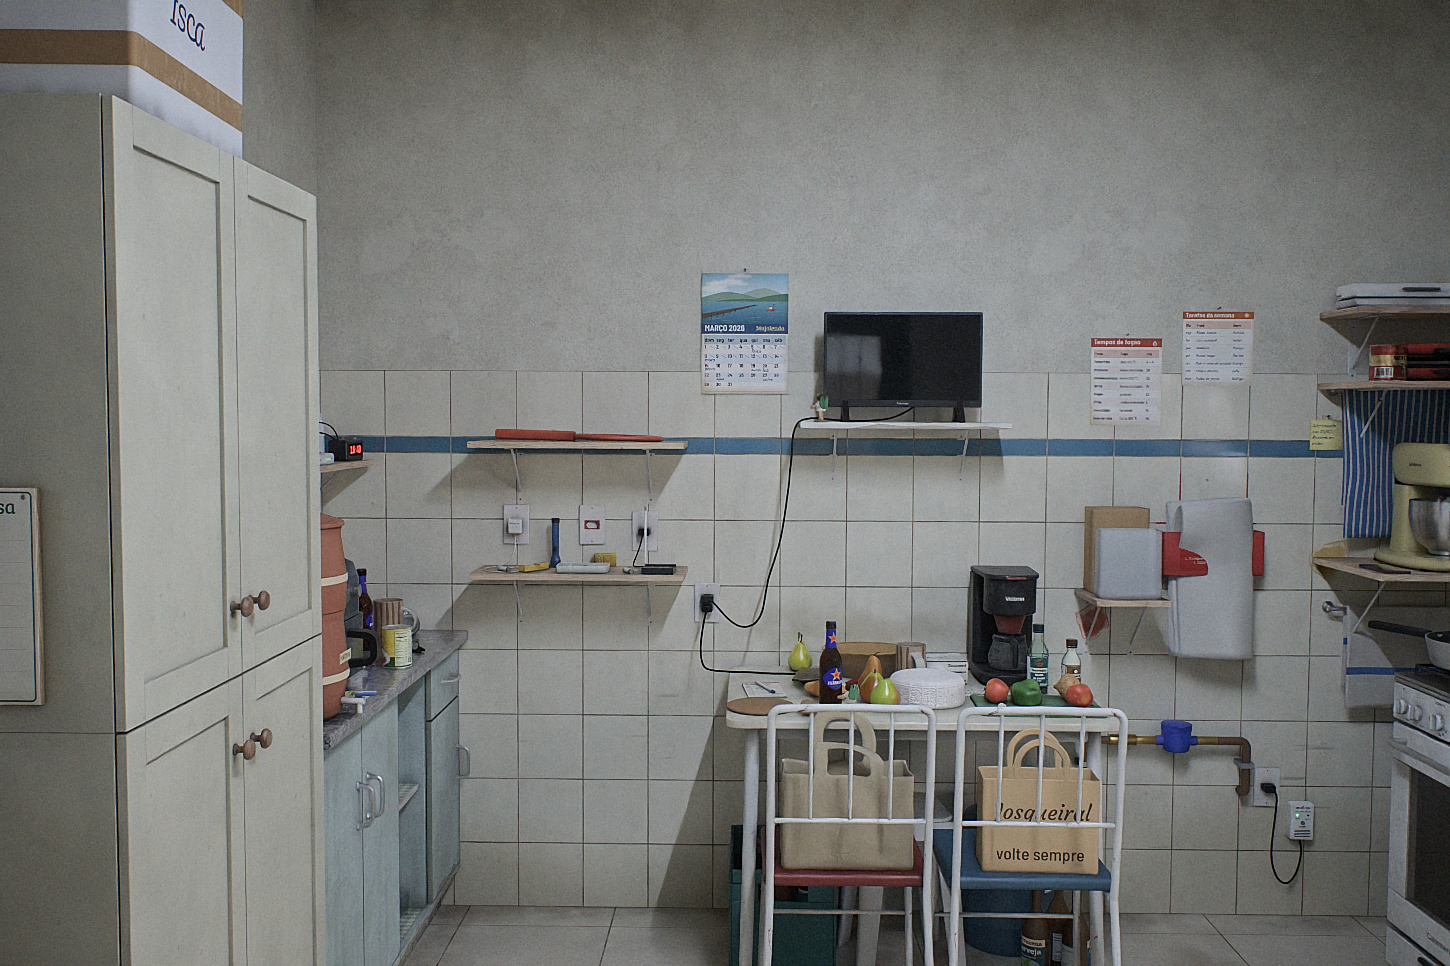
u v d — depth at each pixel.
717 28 3.759
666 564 3.731
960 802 2.846
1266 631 3.820
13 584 1.724
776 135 3.773
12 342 1.718
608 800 3.889
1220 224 3.761
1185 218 3.762
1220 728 3.839
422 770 3.533
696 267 3.799
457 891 3.913
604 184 3.791
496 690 3.877
